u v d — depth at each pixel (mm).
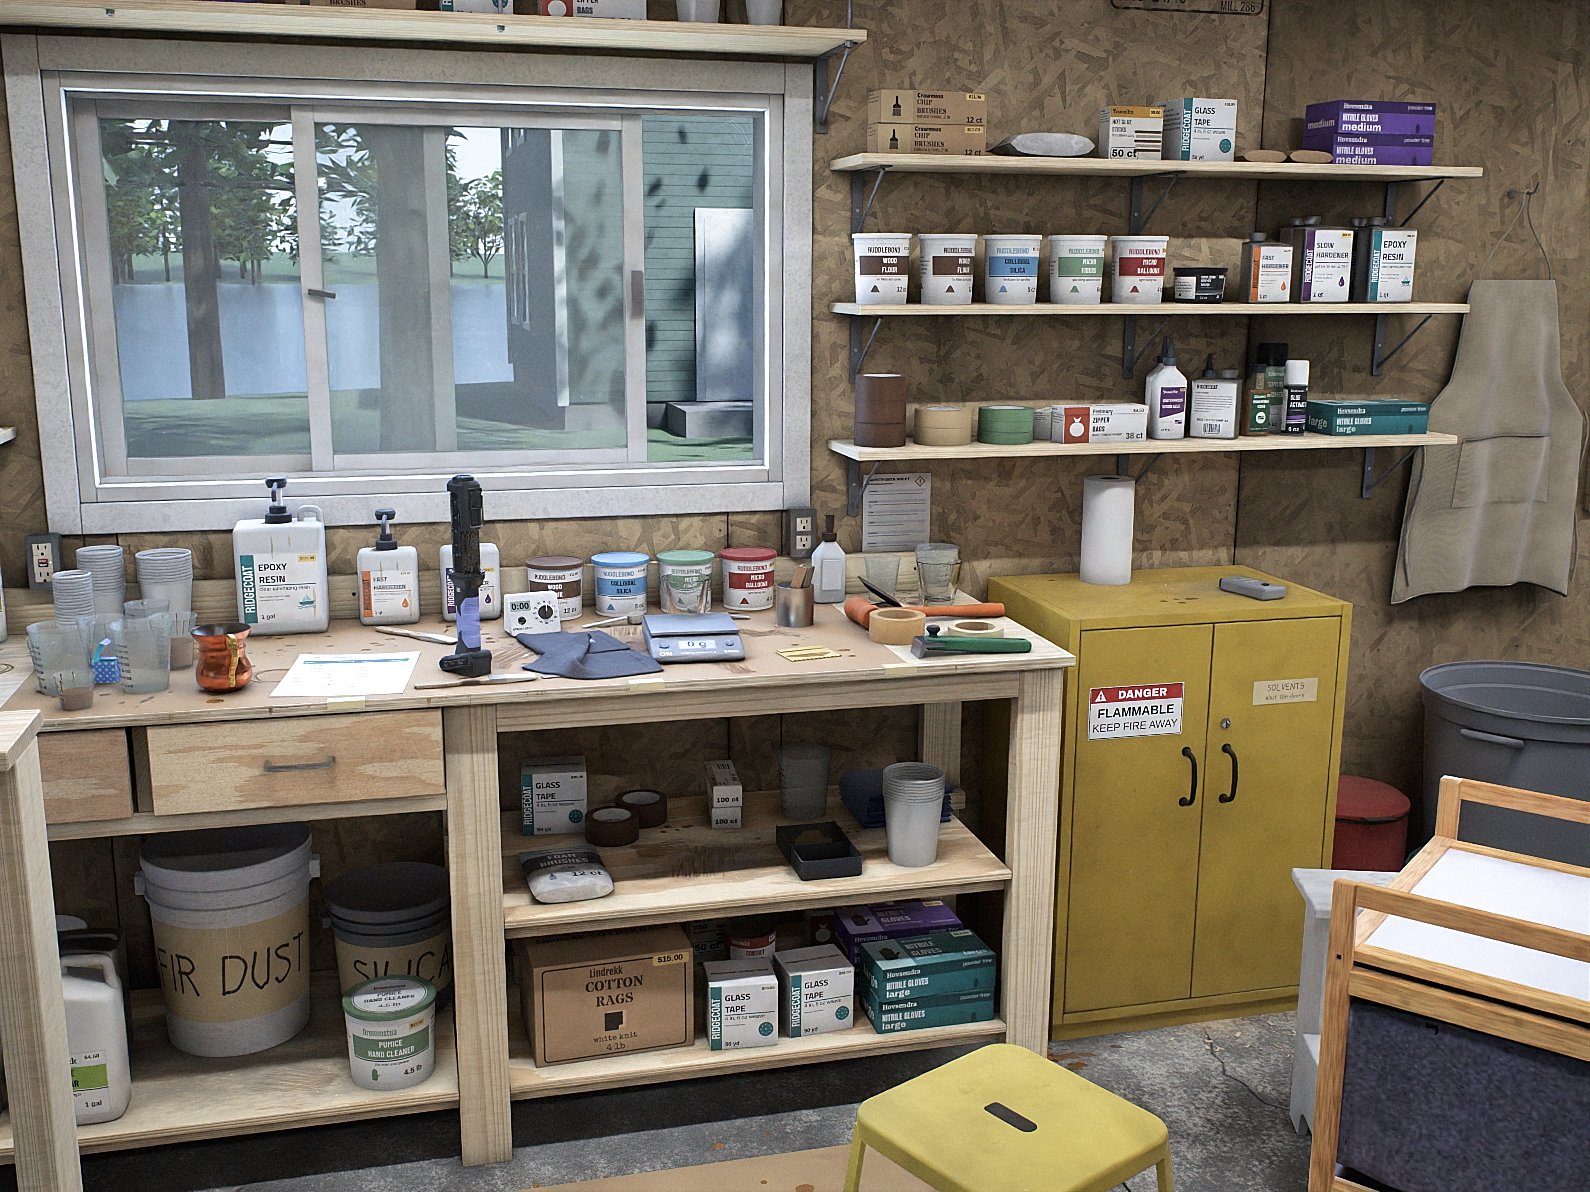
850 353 3268
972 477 3400
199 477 3054
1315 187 3462
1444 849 1941
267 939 2841
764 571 3182
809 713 3418
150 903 2819
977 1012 3000
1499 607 3815
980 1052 1894
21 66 2773
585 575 3208
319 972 3205
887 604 3211
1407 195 3523
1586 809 1874
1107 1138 1707
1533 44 3524
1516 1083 1596
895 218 3239
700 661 2777
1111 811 3148
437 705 2551
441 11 2706
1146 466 3499
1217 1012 3323
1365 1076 1694
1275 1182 2738
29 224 2828
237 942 2809
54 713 2437
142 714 2438
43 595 2955
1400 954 1642
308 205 3012
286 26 2762
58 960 1537
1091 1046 3214
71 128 2891
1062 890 3157
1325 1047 1677
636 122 3134
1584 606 3878
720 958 3278
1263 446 3302
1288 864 3282
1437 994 1594
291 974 2904
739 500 3267
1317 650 3191
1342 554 3673
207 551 3032
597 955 2837
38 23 2740
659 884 2860
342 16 2668
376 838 3233
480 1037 2731
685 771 3373
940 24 3179
